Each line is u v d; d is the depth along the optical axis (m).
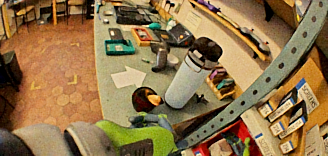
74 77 1.375
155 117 0.223
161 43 0.566
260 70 0.486
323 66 0.195
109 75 0.451
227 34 0.613
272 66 0.176
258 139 0.208
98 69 0.451
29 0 1.377
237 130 0.517
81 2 1.902
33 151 0.052
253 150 0.434
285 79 0.364
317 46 0.206
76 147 0.075
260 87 0.203
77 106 1.171
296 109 0.220
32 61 1.229
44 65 1.287
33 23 1.734
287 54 0.146
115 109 0.374
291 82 0.297
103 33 0.618
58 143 0.066
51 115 0.980
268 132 0.205
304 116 0.149
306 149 0.147
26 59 1.193
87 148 0.077
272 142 0.189
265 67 0.461
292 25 0.269
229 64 0.637
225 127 0.600
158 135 0.143
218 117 0.304
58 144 0.065
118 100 0.398
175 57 0.621
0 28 0.878
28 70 1.122
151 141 0.132
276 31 0.378
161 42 0.568
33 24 1.714
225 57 0.653
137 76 0.492
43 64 1.289
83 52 1.698
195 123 0.822
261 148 0.199
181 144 0.217
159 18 1.029
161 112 0.423
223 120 0.291
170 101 0.417
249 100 0.227
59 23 2.000
